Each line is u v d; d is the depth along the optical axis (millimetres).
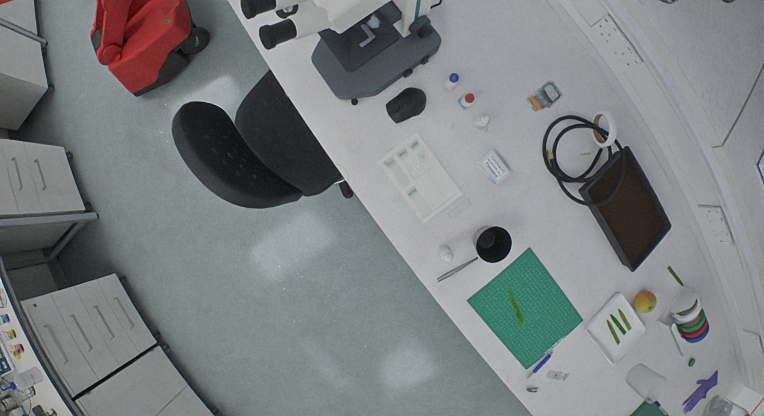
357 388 1521
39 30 1923
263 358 1555
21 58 1542
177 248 1658
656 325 715
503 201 793
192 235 1669
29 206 1174
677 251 748
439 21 866
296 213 1680
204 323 1588
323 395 1515
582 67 840
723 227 605
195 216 1685
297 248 1652
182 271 1637
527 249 770
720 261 662
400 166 811
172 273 1635
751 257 522
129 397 1033
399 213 796
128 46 1449
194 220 1682
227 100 1779
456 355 1541
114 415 879
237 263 1643
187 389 1404
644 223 733
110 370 1056
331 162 1100
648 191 744
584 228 775
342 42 664
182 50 1696
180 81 1805
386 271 1626
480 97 833
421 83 842
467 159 811
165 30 1456
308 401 1509
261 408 1499
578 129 815
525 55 847
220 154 801
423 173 804
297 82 850
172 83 1805
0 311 740
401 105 802
